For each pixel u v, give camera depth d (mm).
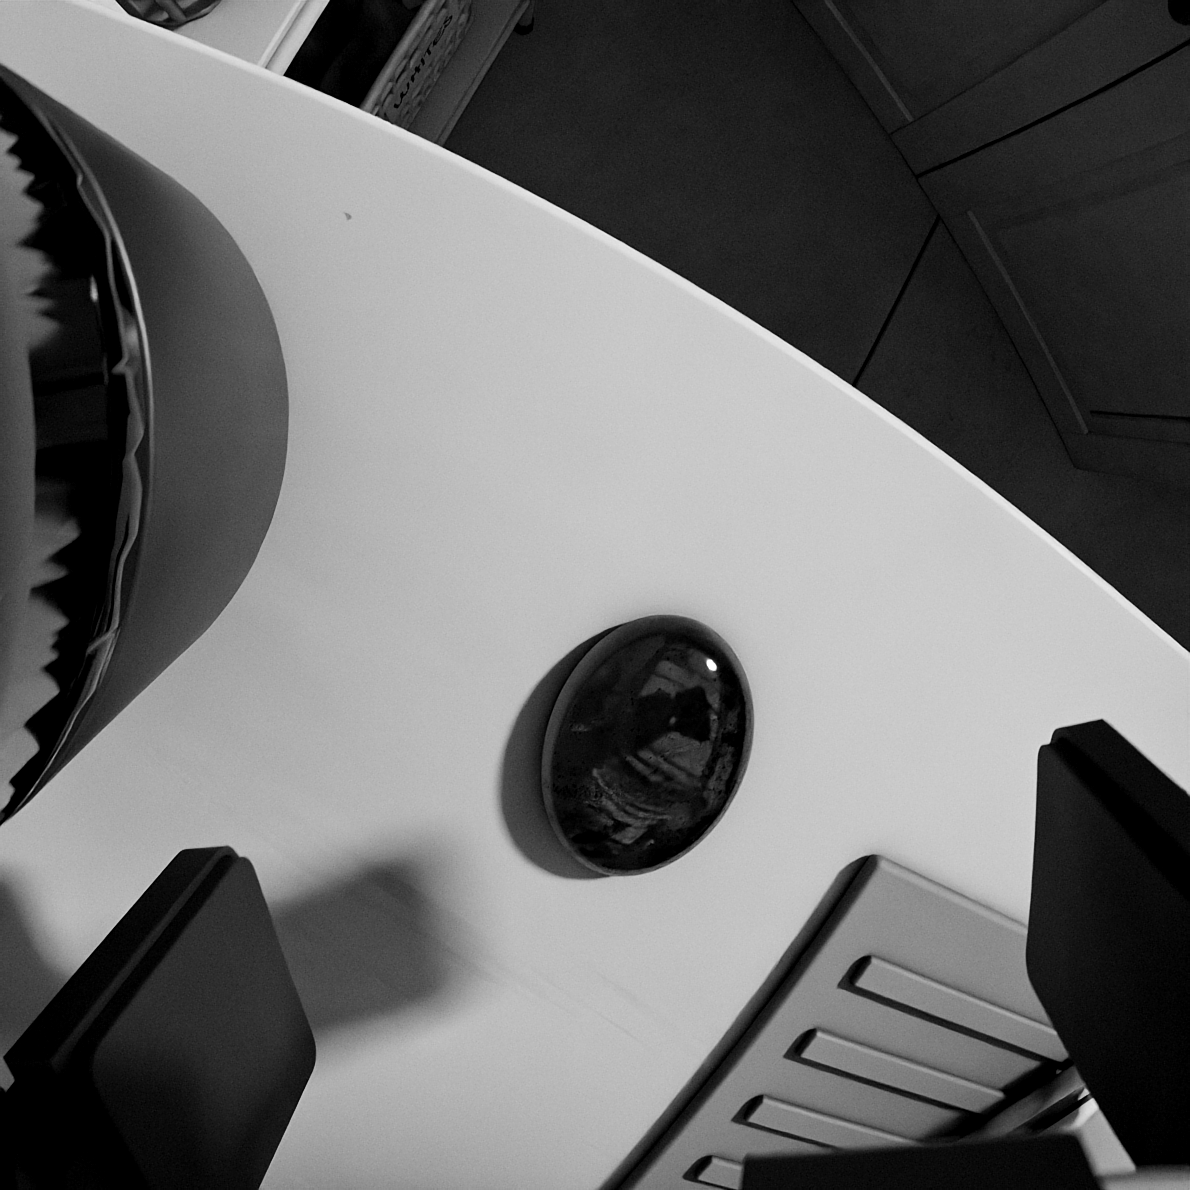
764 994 148
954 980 143
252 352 100
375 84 577
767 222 897
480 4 759
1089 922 71
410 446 128
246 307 101
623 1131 156
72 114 71
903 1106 151
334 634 134
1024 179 701
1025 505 961
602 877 143
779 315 921
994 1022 144
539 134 881
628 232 905
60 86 115
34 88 64
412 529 131
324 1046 152
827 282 910
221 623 134
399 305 123
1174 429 725
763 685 135
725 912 144
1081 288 727
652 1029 150
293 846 143
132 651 76
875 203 886
